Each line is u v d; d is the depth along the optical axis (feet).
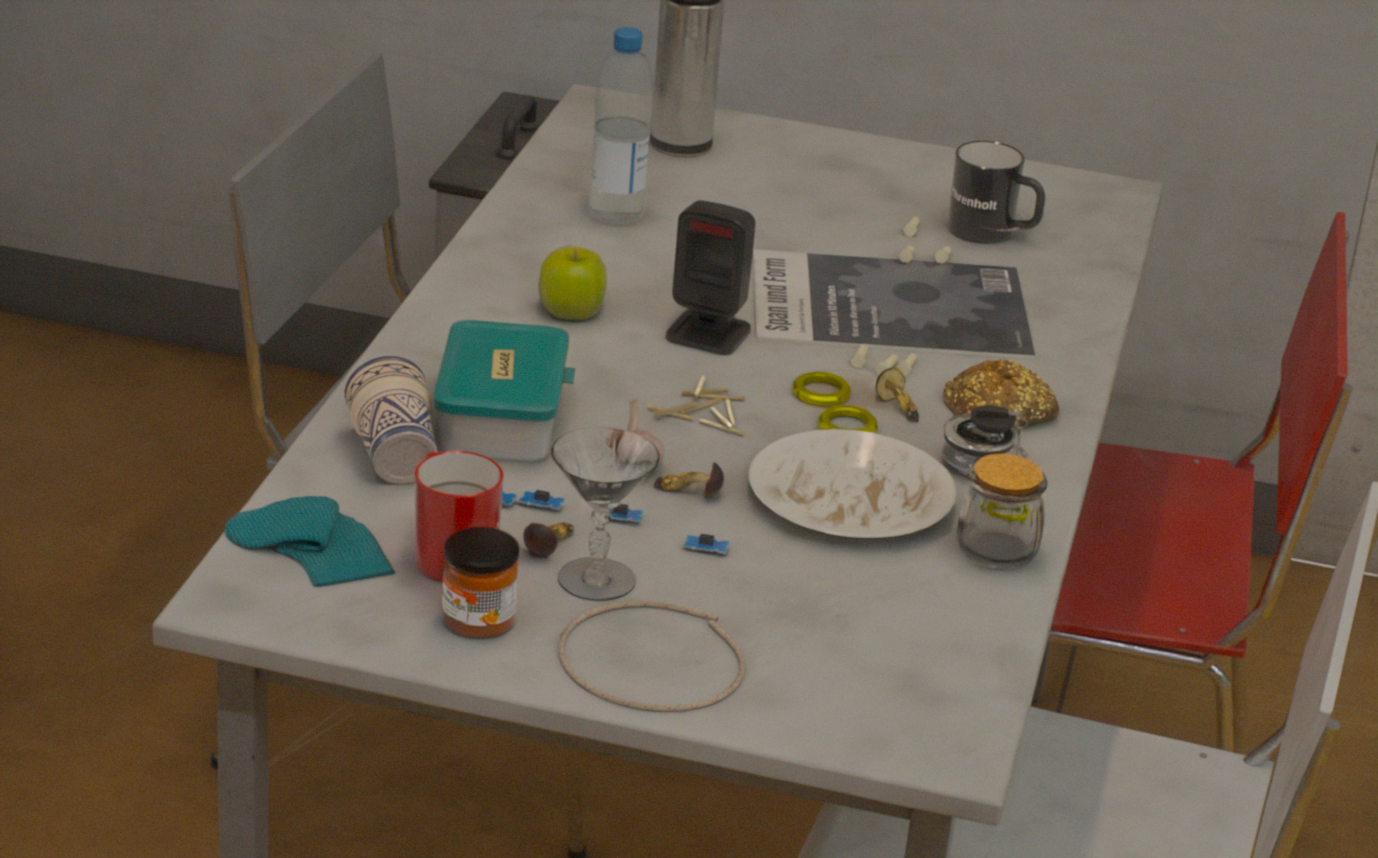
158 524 12.891
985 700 7.900
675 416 9.184
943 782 7.551
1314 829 11.478
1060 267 10.366
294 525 8.334
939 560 8.530
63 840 10.864
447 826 11.105
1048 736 9.418
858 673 7.973
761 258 10.228
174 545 12.746
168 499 13.085
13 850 10.790
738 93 12.912
